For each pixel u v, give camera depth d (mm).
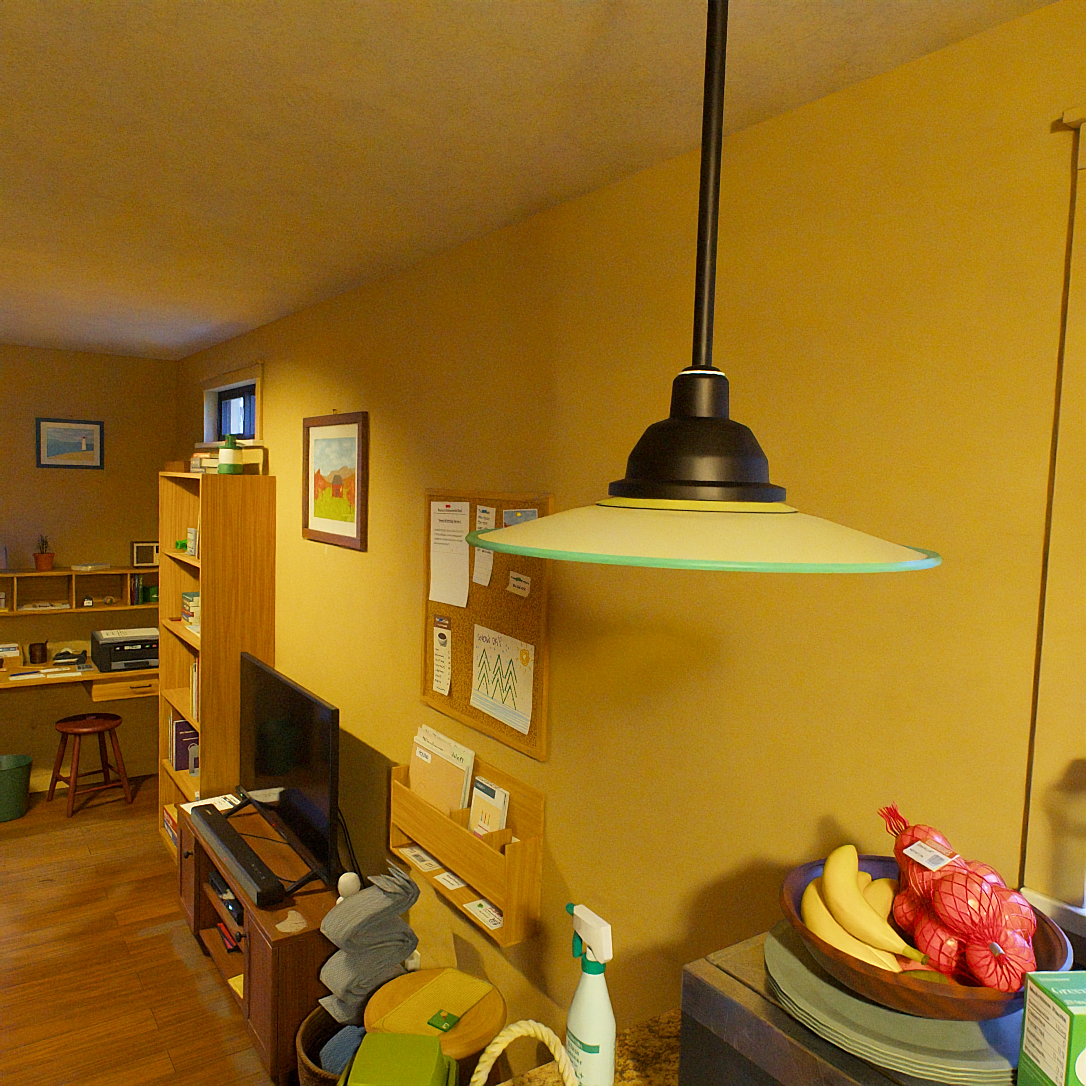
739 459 658
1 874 3865
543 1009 2062
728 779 1565
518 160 1695
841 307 1355
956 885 863
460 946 2389
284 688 2991
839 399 1361
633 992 1791
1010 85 1138
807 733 1421
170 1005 2966
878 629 1311
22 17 1212
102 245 2461
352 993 2283
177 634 3869
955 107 1200
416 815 2374
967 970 851
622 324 1787
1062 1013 759
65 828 4374
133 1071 2637
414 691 2597
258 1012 2609
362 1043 1025
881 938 889
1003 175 1148
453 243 2317
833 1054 893
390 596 2726
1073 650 1071
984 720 1180
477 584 2266
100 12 1192
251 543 3581
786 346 1444
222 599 3533
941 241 1220
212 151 1702
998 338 1156
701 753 1620
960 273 1198
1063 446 1077
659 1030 1448
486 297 2225
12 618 4717
